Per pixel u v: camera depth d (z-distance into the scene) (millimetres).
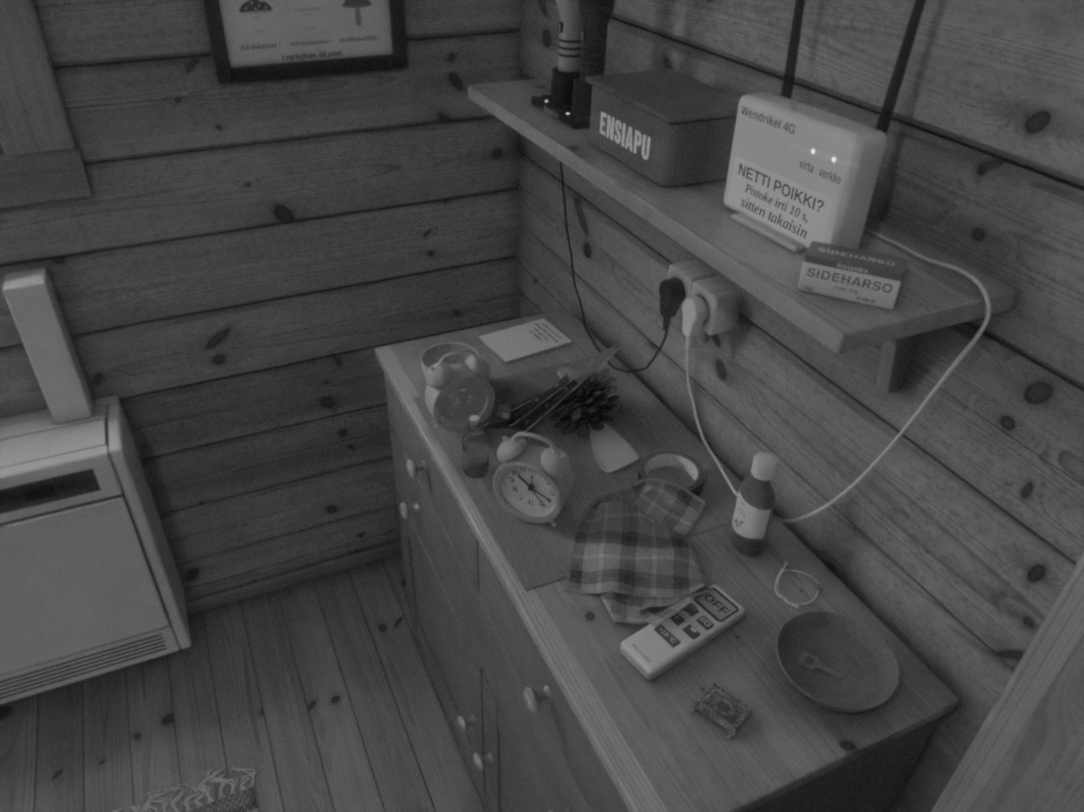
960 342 835
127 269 1554
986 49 736
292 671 1930
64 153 1386
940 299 740
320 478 2017
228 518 1964
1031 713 437
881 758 947
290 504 2019
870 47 854
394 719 1830
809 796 913
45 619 1660
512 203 1823
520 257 1894
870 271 710
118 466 1549
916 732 949
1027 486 800
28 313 1454
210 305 1661
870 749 884
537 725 1117
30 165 1374
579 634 993
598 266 1543
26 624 1647
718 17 1066
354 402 1935
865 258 724
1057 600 402
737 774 845
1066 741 428
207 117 1469
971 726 937
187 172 1505
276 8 1413
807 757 862
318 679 1914
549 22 1501
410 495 1592
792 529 1171
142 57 1379
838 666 950
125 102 1401
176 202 1525
